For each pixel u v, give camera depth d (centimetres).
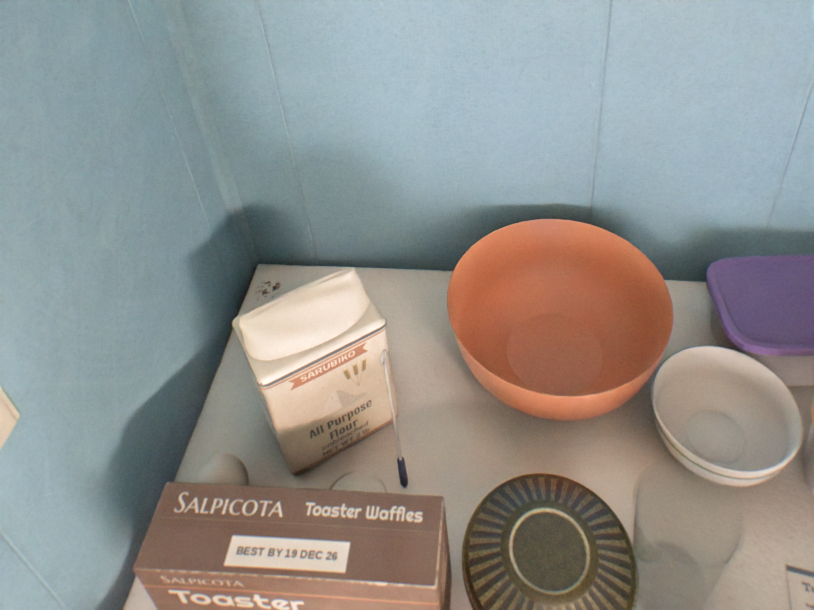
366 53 73.8
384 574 51.1
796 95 71.6
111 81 63.3
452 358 79.2
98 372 62.5
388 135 80.0
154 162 70.7
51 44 55.4
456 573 63.1
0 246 50.6
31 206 53.6
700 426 71.1
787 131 74.2
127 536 68.1
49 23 55.2
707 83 71.7
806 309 72.8
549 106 75.4
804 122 73.4
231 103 79.6
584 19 68.9
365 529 53.5
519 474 69.2
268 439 73.5
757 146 75.7
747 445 69.3
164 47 72.3
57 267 56.7
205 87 78.5
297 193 86.9
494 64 72.9
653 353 73.2
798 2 65.7
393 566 51.5
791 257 77.7
